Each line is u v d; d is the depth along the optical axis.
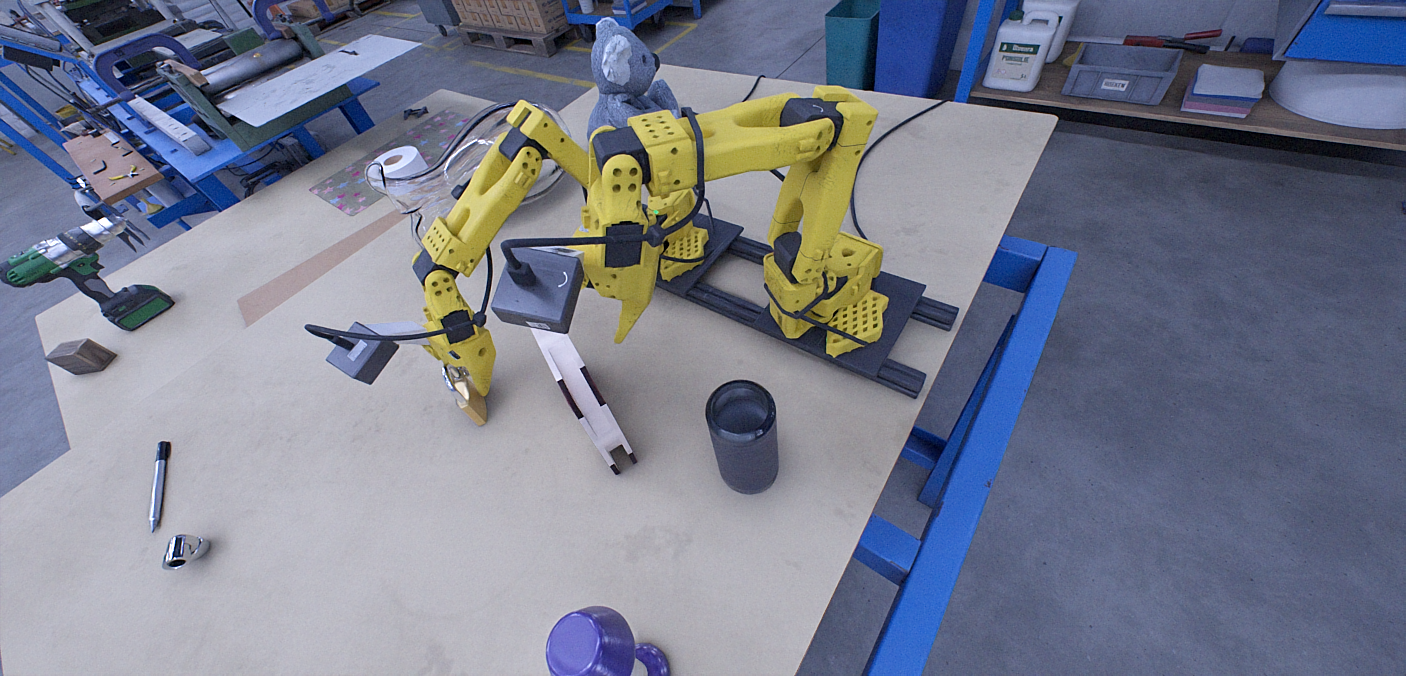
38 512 0.566
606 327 0.600
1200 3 1.897
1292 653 0.927
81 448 0.622
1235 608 0.983
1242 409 1.226
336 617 0.429
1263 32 1.851
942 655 1.016
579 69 3.503
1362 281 1.393
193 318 1.121
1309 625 0.948
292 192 1.464
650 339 0.575
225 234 1.363
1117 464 1.194
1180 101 1.748
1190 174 1.783
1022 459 1.240
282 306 0.747
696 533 0.422
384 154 1.383
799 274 0.396
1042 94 1.928
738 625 0.372
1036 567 1.086
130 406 0.961
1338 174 1.662
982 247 0.578
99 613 0.470
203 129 1.537
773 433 0.376
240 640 0.430
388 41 1.449
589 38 3.785
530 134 0.408
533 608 0.405
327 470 0.533
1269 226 1.573
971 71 1.973
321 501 0.509
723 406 0.409
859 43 2.318
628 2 3.285
